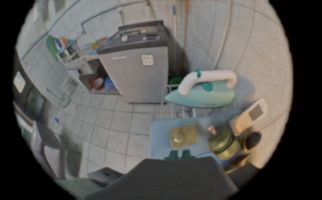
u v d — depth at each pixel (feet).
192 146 0.616
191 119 0.810
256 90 0.503
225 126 0.652
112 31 3.439
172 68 5.000
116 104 4.148
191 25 2.579
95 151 2.455
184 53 4.180
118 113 3.799
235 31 0.751
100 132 3.137
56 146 1.101
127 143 2.827
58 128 2.901
